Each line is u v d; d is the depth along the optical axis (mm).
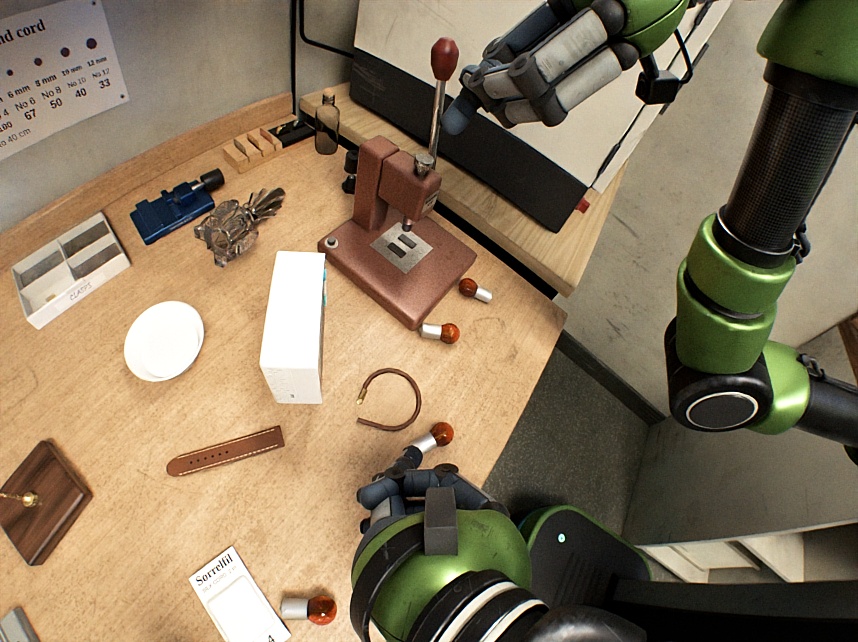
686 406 270
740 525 657
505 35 187
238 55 426
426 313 385
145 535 212
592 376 1412
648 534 950
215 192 418
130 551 201
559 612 88
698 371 254
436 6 389
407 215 359
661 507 979
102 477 221
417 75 474
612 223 999
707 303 211
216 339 319
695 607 491
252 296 356
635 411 1366
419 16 411
